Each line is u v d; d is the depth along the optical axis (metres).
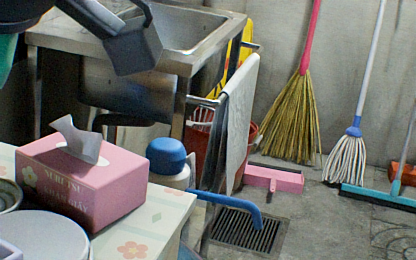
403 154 2.437
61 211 0.686
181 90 1.233
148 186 0.784
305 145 2.718
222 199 0.991
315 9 2.528
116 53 0.251
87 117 1.777
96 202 0.653
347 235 2.238
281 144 2.731
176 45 1.676
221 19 1.615
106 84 1.337
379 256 2.133
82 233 0.616
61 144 0.726
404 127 2.712
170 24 1.658
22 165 0.700
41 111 1.483
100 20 0.245
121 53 0.251
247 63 1.481
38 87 1.335
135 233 0.684
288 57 2.739
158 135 2.554
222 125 1.378
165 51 1.253
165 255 0.709
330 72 2.713
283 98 2.668
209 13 1.621
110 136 1.891
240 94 1.410
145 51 0.249
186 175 1.008
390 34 2.577
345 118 2.773
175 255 0.765
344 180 2.545
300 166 2.718
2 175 0.756
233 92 1.327
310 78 2.624
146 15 0.245
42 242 0.591
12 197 0.690
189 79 1.224
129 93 1.330
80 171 0.674
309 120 2.658
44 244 0.588
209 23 1.628
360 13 2.579
